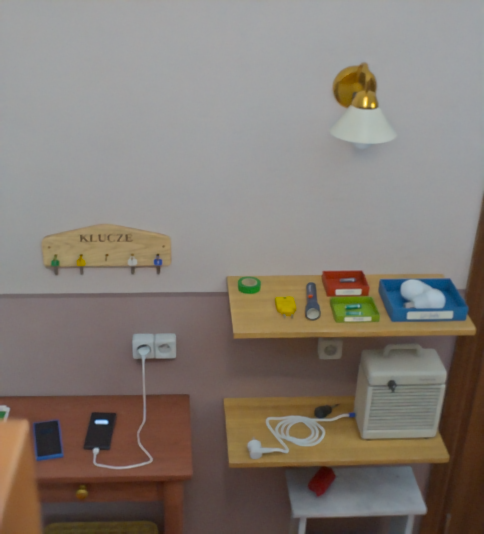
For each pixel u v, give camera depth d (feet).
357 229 7.175
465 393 8.049
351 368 7.889
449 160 6.900
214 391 7.949
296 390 7.987
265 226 7.123
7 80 6.414
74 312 7.455
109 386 7.867
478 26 6.368
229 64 6.432
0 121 6.570
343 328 6.598
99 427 7.424
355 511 7.909
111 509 8.636
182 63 6.412
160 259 7.113
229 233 7.140
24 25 6.217
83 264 7.104
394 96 6.613
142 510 8.662
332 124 6.705
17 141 6.657
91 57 6.358
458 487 8.725
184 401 7.824
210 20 6.262
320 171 6.899
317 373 7.900
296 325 6.629
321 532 8.935
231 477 8.491
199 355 7.739
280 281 7.256
